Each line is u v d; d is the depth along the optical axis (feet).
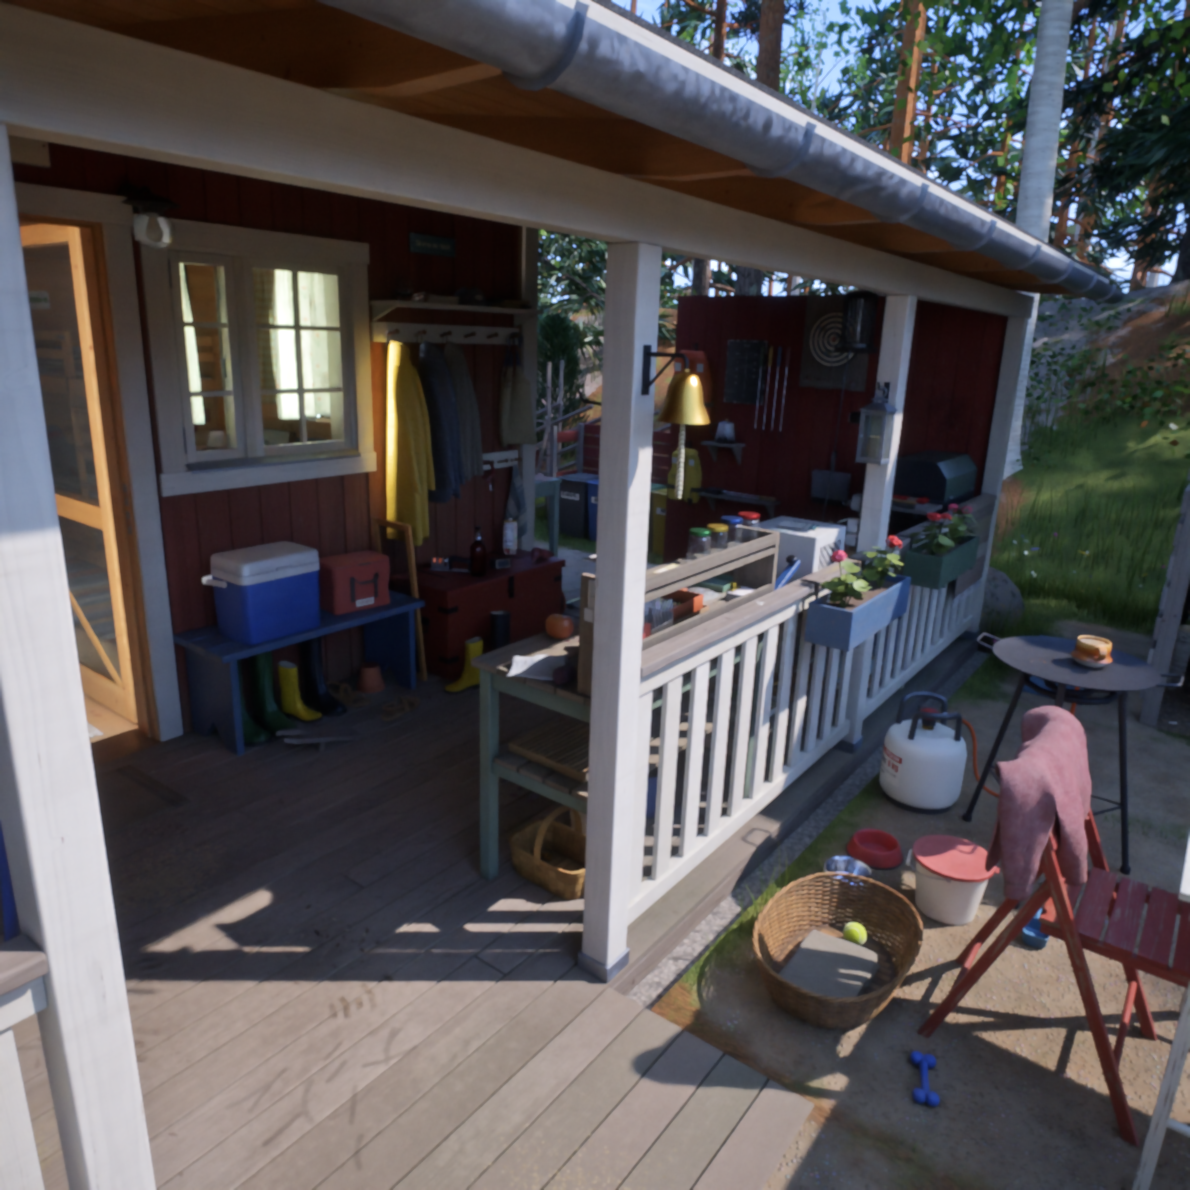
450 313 14.544
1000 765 6.206
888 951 8.139
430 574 14.618
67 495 12.161
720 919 9.063
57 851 3.592
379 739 12.093
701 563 8.076
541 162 5.117
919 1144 6.171
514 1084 6.554
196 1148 5.945
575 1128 6.202
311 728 11.897
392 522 13.461
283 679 12.470
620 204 5.781
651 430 6.543
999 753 12.311
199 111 3.506
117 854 9.239
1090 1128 6.334
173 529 11.406
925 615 14.334
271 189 11.577
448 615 13.828
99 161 9.883
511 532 16.004
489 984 7.584
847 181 5.377
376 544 13.877
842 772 11.871
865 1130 6.272
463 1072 6.659
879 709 13.686
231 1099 6.341
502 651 8.646
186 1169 5.791
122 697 12.285
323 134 3.964
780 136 4.522
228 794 10.521
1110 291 14.069
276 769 11.163
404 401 13.333
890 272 9.912
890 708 13.739
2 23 2.926
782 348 18.540
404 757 11.606
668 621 8.181
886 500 11.238
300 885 8.845
